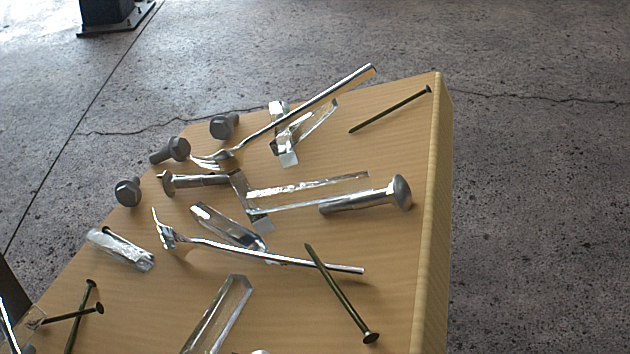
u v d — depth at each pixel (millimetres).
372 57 2038
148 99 1689
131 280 280
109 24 2510
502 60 1947
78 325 230
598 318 744
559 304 797
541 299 817
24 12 2898
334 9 2685
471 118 1531
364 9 2664
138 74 1906
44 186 1115
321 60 2025
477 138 1417
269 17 2595
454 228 1050
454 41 2168
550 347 699
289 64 1994
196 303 252
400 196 293
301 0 2878
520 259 934
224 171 409
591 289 820
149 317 241
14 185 1091
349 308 220
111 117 1544
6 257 810
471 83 1768
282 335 219
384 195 301
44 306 251
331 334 215
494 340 733
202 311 244
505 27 2305
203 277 276
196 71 1938
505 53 2012
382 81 1819
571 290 827
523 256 941
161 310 247
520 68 1865
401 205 292
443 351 219
